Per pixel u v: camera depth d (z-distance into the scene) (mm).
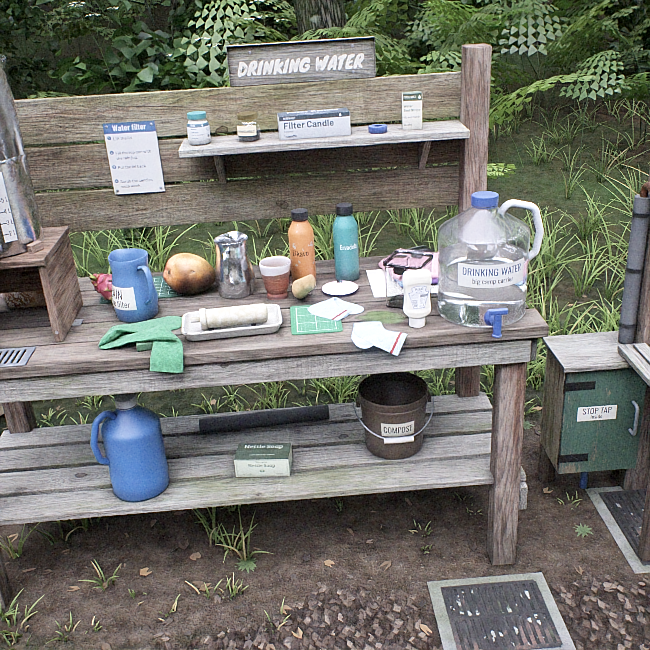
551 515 2552
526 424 3032
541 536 2466
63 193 2362
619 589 2252
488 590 2268
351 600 2266
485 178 2350
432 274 2279
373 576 2347
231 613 2248
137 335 2006
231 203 2406
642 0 10564
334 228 2276
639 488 2646
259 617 2228
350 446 2442
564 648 2075
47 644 2187
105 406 3334
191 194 2387
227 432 2577
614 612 2178
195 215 2415
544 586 2274
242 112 2224
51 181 2345
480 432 2488
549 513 2562
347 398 3178
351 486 2260
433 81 2290
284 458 2295
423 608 2226
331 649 2112
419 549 2441
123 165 2332
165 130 2302
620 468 2523
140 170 2341
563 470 2514
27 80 9939
